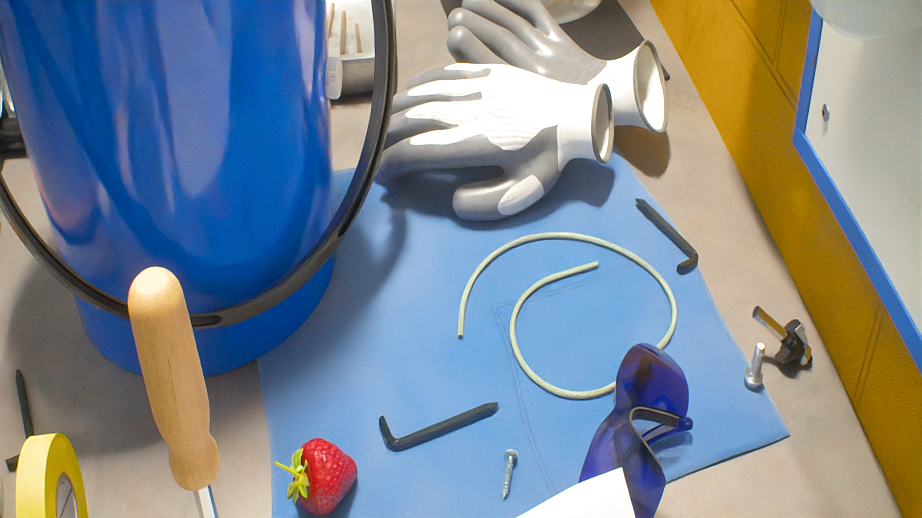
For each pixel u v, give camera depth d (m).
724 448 0.588
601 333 0.664
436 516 0.559
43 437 0.495
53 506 0.478
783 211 0.714
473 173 0.797
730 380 0.631
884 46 0.510
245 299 0.606
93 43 0.493
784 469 0.578
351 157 0.818
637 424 0.606
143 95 0.515
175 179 0.550
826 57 0.585
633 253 0.724
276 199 0.603
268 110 0.568
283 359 0.650
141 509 0.561
